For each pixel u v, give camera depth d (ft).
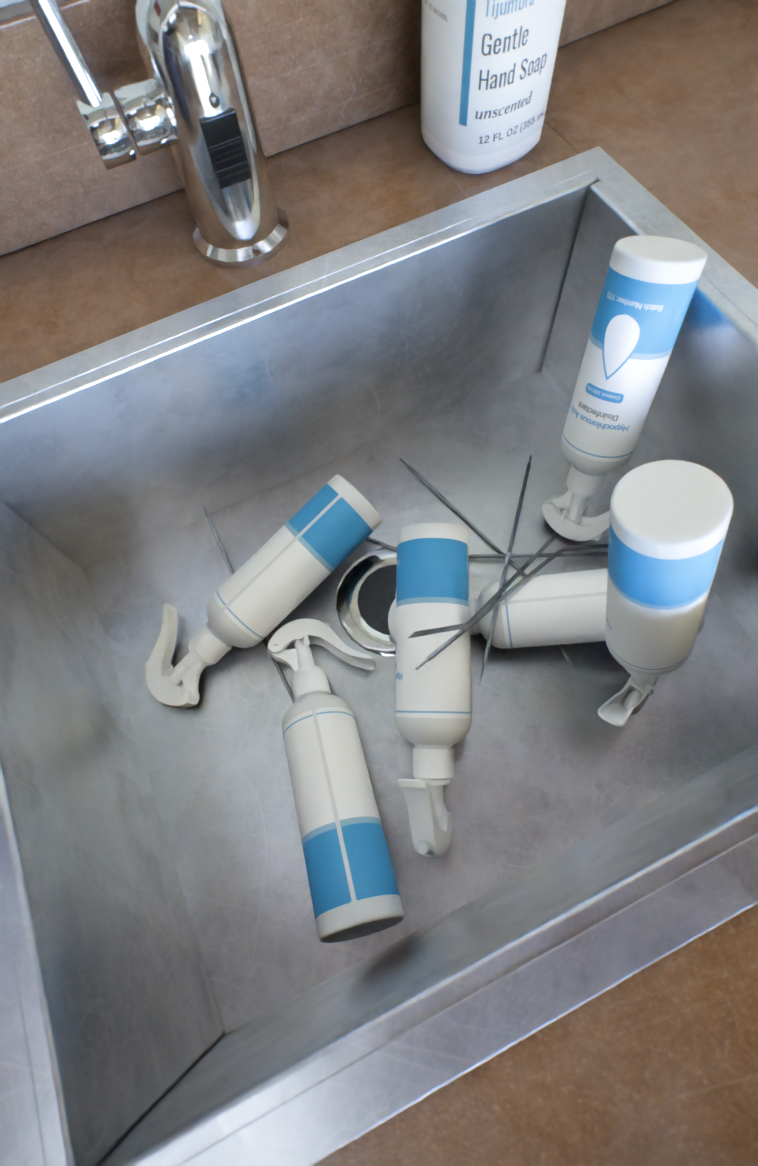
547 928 0.680
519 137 1.178
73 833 0.902
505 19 0.991
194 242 1.185
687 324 1.106
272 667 1.372
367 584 1.436
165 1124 0.679
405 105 1.338
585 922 0.678
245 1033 0.993
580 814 1.196
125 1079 0.764
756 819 0.706
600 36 1.390
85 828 0.942
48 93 1.056
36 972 0.703
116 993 0.825
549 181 1.194
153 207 1.266
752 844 0.695
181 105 0.930
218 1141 0.625
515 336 1.490
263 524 1.527
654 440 1.333
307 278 1.135
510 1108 0.620
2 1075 0.662
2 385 1.084
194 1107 0.684
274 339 1.172
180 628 1.429
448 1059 0.636
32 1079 0.659
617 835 1.012
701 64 1.316
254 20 1.096
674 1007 0.643
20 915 0.727
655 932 0.667
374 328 1.263
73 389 1.073
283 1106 0.631
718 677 1.284
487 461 1.552
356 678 1.347
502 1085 0.628
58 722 1.014
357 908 0.961
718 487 0.786
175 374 1.138
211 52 0.882
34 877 0.766
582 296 1.349
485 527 1.475
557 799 1.211
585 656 1.326
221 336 1.112
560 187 1.187
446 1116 0.621
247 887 1.190
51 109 1.075
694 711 1.259
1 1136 0.641
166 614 1.364
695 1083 0.617
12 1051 0.670
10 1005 0.688
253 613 1.276
